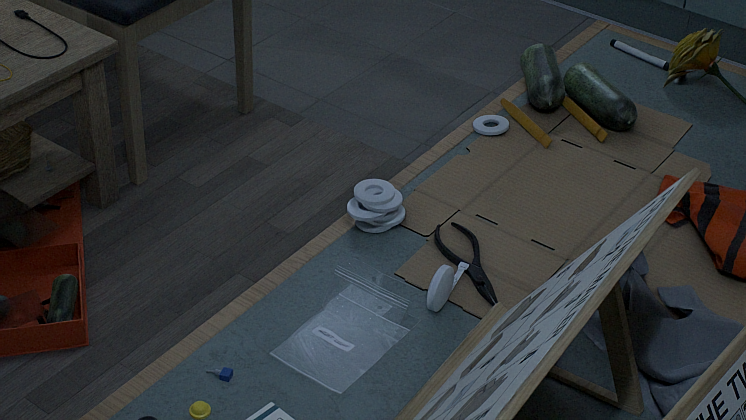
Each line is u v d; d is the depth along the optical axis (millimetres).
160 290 2438
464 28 3436
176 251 2545
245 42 2885
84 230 2593
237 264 2516
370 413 1180
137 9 2490
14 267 2450
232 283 2465
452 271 1301
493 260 1382
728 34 3278
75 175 2541
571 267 1153
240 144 2894
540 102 1630
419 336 1275
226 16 3443
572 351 1265
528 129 1612
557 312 981
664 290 1342
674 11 3346
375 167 2834
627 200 1491
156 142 2888
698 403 826
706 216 1416
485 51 3327
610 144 1596
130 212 2652
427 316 1302
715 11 3197
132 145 2672
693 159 1574
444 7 3541
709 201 1431
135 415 1167
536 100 1632
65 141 2877
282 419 1132
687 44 1686
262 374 1220
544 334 939
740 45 3272
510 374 908
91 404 2171
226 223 2632
